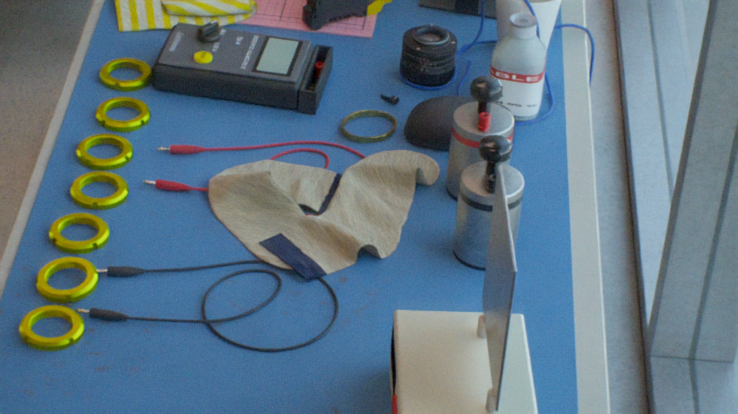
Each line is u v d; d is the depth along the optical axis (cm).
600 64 312.4
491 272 167.4
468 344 172.0
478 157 197.7
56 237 191.4
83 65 219.7
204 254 192.1
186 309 184.8
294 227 195.6
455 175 200.5
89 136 206.3
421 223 198.4
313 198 199.8
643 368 250.5
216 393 175.2
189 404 173.8
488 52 227.2
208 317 184.0
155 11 228.3
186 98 215.3
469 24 232.3
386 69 222.8
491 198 187.2
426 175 205.2
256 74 213.1
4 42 368.1
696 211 234.1
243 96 214.1
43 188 199.7
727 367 246.6
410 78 219.2
